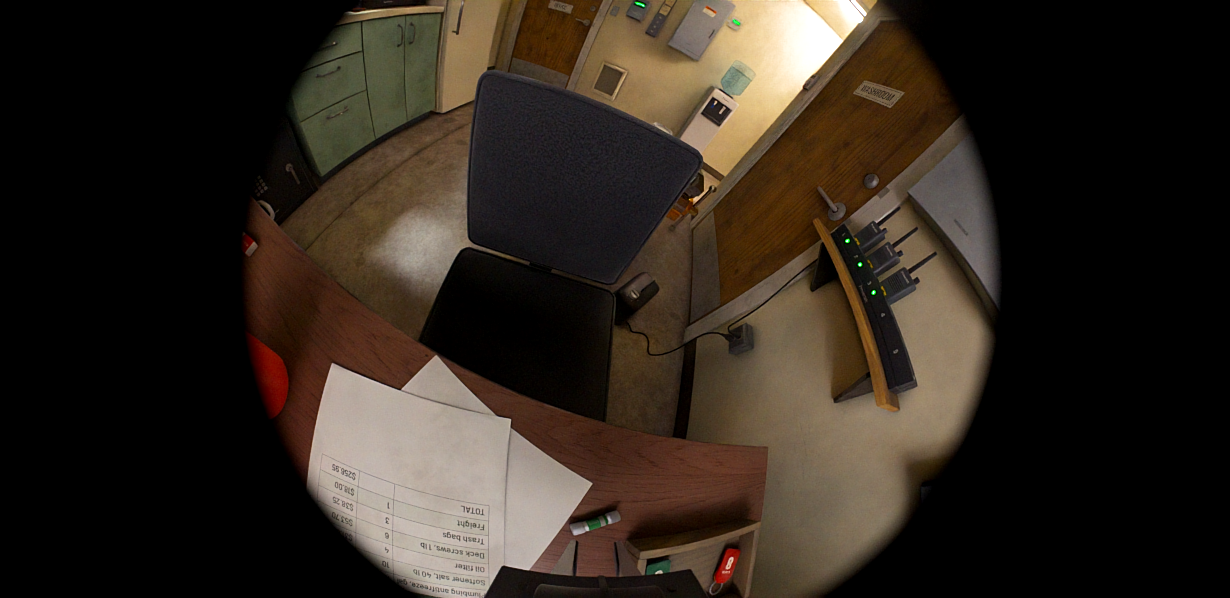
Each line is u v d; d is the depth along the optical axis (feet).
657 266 4.945
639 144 1.193
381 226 2.726
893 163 1.402
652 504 0.663
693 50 5.669
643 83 7.229
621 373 3.425
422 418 0.521
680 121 8.104
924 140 1.002
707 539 0.539
